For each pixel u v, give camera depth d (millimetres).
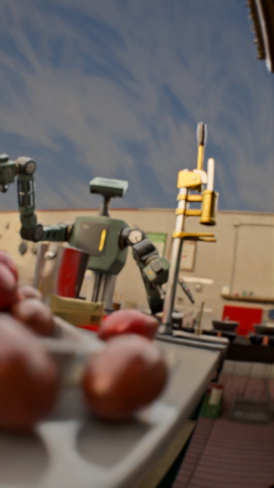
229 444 1216
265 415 1603
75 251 829
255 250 3619
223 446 1196
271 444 1104
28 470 64
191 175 671
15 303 254
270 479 681
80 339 229
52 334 253
